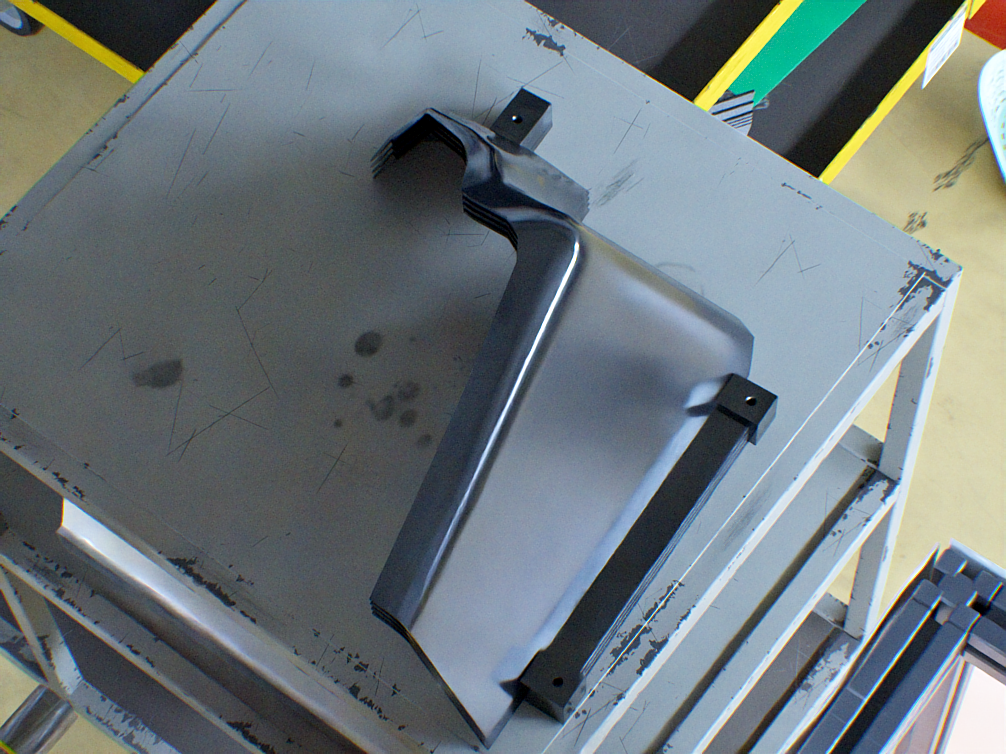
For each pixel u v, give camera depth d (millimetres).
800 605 2653
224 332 2357
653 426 2205
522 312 2059
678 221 2394
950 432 3417
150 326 2363
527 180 2230
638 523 2218
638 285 2147
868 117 3366
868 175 3606
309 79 2483
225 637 2624
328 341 2349
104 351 2353
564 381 2099
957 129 3636
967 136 3630
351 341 2348
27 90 3725
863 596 3000
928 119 3646
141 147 2454
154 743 3078
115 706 3101
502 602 2108
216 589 2241
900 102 3661
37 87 3727
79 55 3751
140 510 2279
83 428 2317
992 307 3502
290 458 2295
